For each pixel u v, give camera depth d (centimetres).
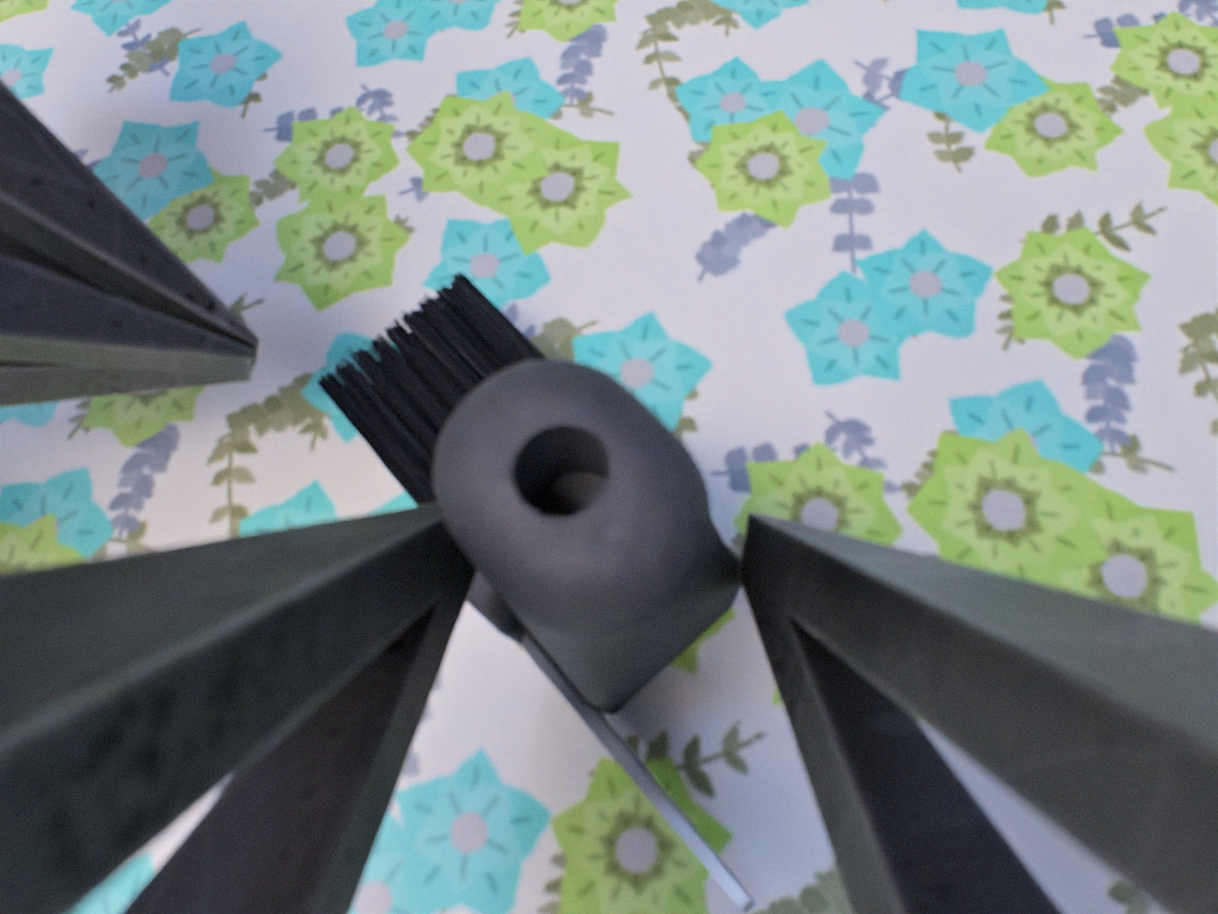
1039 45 16.1
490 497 6.9
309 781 6.6
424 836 12.0
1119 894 11.0
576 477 8.3
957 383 13.8
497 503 6.9
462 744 12.4
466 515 7.0
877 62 16.3
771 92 16.3
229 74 17.6
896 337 14.2
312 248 15.9
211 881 5.8
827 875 11.4
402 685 7.4
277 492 14.1
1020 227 14.7
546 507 8.2
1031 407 13.5
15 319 9.0
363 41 17.7
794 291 14.7
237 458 14.4
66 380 10.5
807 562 7.9
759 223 15.2
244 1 18.4
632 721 12.3
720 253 15.1
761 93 16.3
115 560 5.2
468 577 9.7
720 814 11.8
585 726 12.3
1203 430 13.2
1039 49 16.1
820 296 14.6
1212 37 15.8
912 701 5.8
